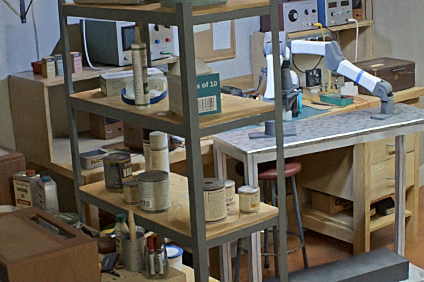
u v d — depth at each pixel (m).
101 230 3.667
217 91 2.692
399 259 3.955
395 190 4.143
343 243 4.866
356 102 4.298
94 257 2.562
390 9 5.287
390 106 3.789
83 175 3.339
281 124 2.789
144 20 2.645
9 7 3.709
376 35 5.240
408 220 4.781
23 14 3.752
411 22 5.438
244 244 4.811
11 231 2.667
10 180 3.350
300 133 3.600
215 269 3.925
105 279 2.640
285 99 3.947
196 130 2.576
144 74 2.812
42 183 3.160
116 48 3.668
